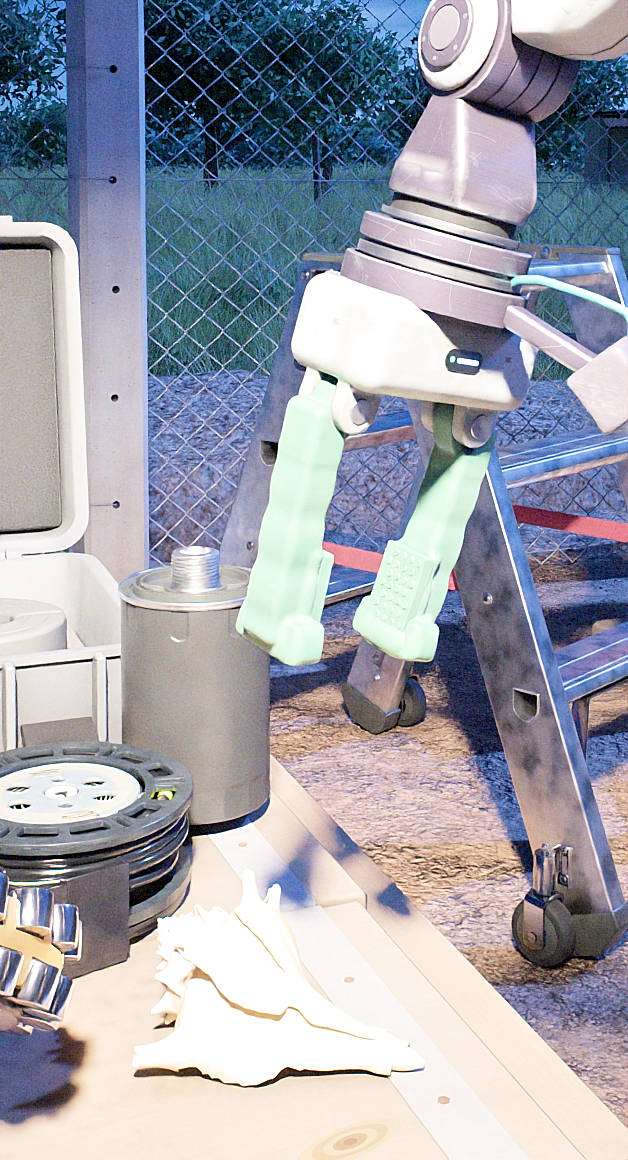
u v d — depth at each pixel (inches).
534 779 71.48
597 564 140.24
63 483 44.19
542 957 69.62
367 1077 23.38
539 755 71.22
